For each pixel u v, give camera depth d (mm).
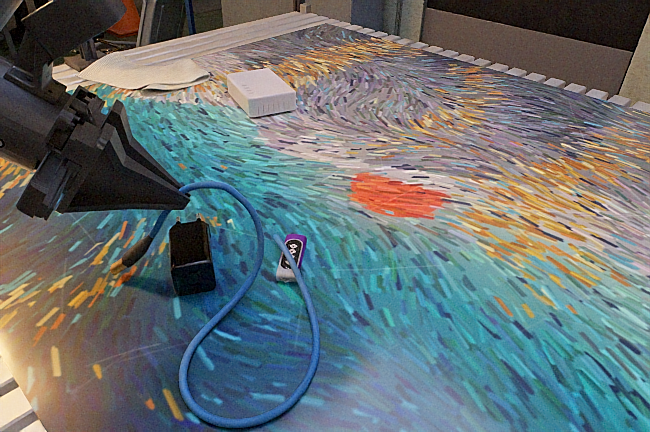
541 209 493
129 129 357
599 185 531
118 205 340
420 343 353
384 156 576
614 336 361
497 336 360
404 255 432
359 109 683
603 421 306
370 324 367
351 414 307
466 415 308
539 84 771
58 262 418
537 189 523
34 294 387
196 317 370
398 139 611
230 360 339
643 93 935
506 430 300
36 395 315
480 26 1107
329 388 322
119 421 301
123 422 301
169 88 717
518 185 528
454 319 372
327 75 788
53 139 310
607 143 611
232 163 557
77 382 323
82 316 369
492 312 379
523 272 416
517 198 508
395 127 639
